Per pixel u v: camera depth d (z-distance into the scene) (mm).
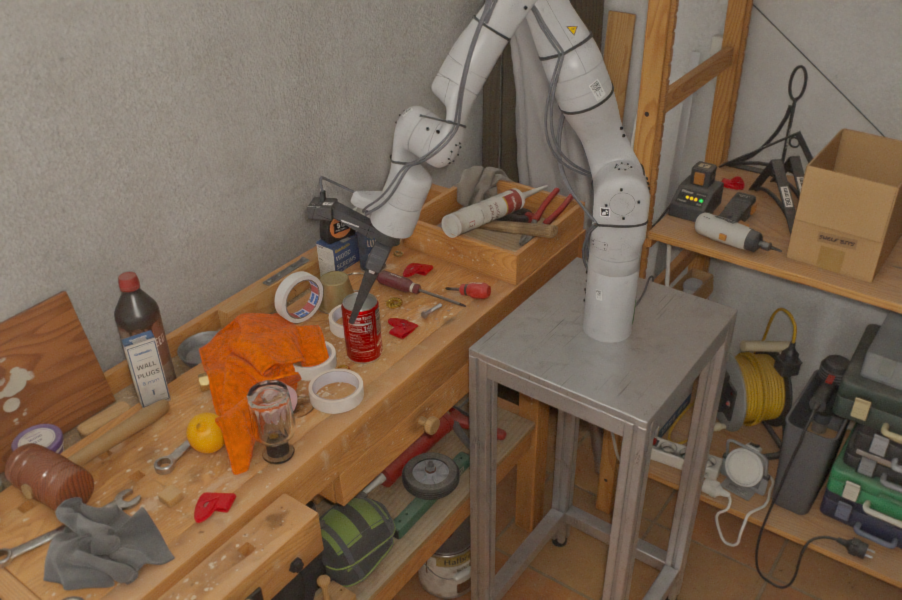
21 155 1317
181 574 1174
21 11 1246
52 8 1282
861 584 2137
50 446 1351
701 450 1809
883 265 1716
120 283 1424
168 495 1258
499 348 1553
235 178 1697
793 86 2035
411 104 2093
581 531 2308
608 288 1499
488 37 1247
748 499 2099
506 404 2171
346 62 1857
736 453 2112
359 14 1842
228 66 1599
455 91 1271
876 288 1645
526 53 2124
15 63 1261
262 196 1776
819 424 2110
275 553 1187
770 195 1918
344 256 1818
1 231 1325
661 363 1506
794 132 2085
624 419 1403
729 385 2168
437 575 2064
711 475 2151
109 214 1481
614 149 1430
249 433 1327
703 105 2195
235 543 1199
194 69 1534
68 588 1107
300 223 1898
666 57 1656
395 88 2022
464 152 2358
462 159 2362
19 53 1261
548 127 2157
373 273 1401
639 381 1465
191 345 1662
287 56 1709
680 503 1918
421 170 1357
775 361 2086
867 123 1972
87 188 1430
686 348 1541
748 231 1747
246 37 1610
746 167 2113
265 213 1797
